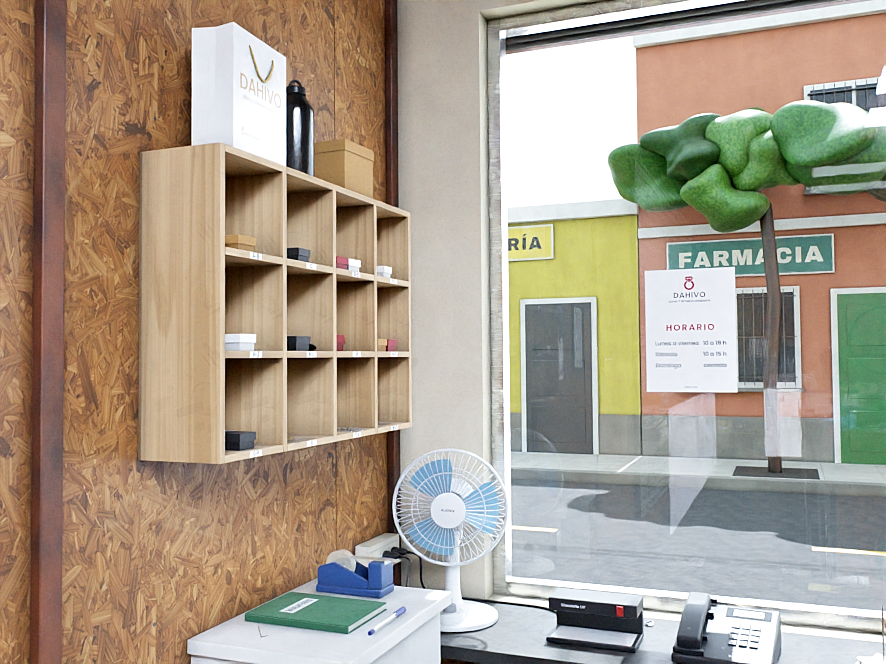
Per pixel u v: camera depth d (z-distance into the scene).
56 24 1.210
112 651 1.310
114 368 1.327
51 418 1.187
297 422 1.668
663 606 2.043
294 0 1.843
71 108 1.259
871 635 1.852
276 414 1.480
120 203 1.347
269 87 1.521
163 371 1.356
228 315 1.525
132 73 1.378
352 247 1.834
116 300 1.334
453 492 2.119
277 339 1.484
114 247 1.333
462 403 2.184
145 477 1.386
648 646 1.794
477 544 2.157
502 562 2.198
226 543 1.580
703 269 2.051
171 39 1.468
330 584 1.749
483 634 1.881
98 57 1.311
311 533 1.860
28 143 1.186
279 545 1.743
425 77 2.252
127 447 1.350
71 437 1.245
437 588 2.195
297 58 1.849
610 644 1.774
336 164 1.752
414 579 2.220
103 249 1.311
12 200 1.159
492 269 2.233
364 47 2.148
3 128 1.148
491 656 1.772
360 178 1.800
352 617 1.537
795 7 2.128
